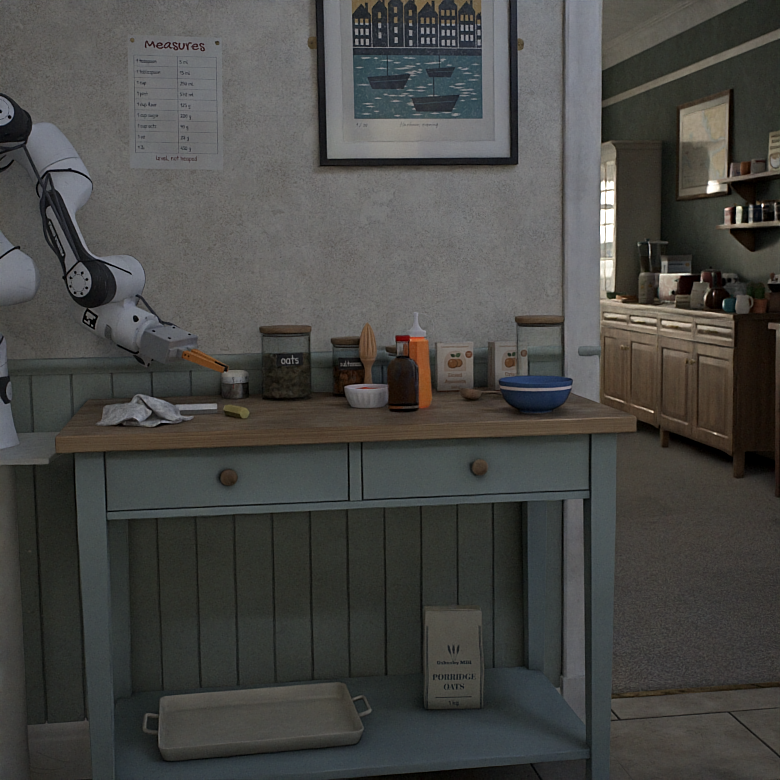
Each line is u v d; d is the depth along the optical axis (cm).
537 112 277.3
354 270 274.6
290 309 273.3
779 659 350.7
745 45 709.5
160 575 274.4
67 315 265.6
